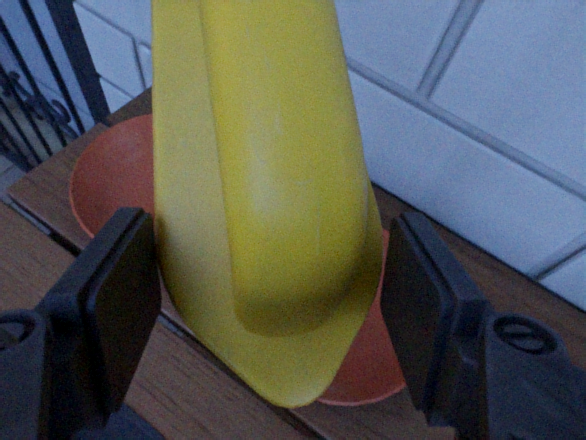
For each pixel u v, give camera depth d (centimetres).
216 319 10.6
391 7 26.4
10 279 29.8
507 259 35.8
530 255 34.0
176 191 11.2
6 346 6.6
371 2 27.0
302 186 6.9
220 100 7.2
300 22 7.4
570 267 32.6
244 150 6.9
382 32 27.9
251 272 7.5
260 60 7.1
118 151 35.1
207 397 27.6
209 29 7.5
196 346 82.2
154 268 11.0
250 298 8.1
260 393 10.6
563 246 31.7
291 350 10.7
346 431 27.7
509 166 29.4
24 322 7.1
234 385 28.2
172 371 28.1
